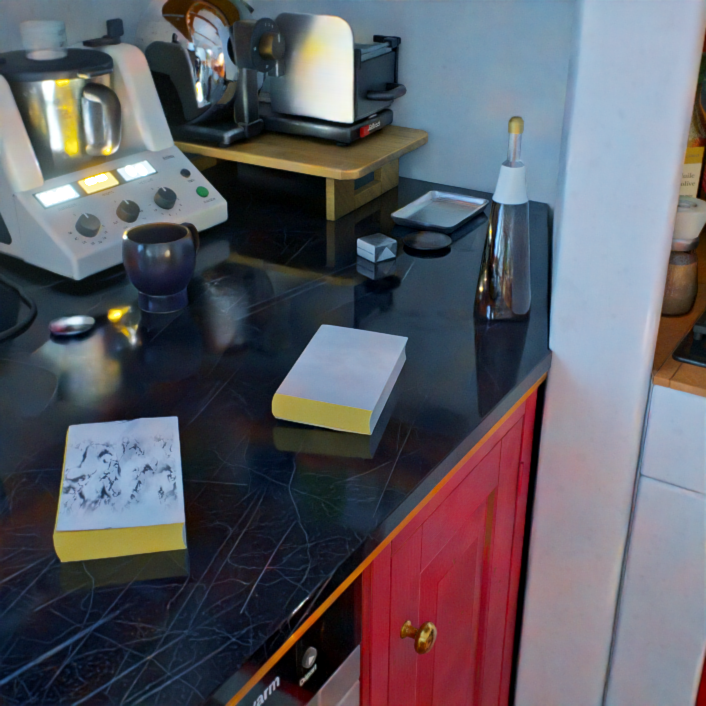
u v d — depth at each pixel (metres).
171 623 0.784
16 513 0.911
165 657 0.752
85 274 1.357
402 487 0.949
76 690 0.723
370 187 1.685
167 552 0.862
